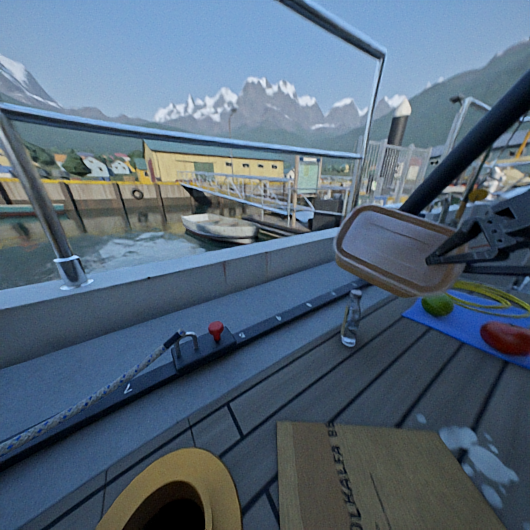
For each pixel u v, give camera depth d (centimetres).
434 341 41.8
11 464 24.4
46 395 32.5
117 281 47.9
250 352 39.1
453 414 29.1
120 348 40.8
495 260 21.8
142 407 30.0
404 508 20.9
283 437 25.9
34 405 31.2
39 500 22.4
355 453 24.5
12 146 35.8
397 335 43.3
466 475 23.2
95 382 34.0
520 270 24.7
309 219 562.8
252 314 50.6
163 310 55.4
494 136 45.7
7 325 39.7
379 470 23.2
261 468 23.5
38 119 36.6
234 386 32.7
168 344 31.3
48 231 41.1
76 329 45.7
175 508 39.8
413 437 26.0
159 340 42.6
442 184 53.7
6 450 23.1
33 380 35.0
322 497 21.3
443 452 24.8
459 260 24.0
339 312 51.0
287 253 75.5
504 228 19.1
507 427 28.1
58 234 42.0
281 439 25.7
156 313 54.5
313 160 552.9
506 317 49.1
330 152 76.9
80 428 27.9
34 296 42.1
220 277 62.3
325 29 61.5
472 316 49.3
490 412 29.6
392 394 31.4
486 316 49.3
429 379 33.9
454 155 50.2
